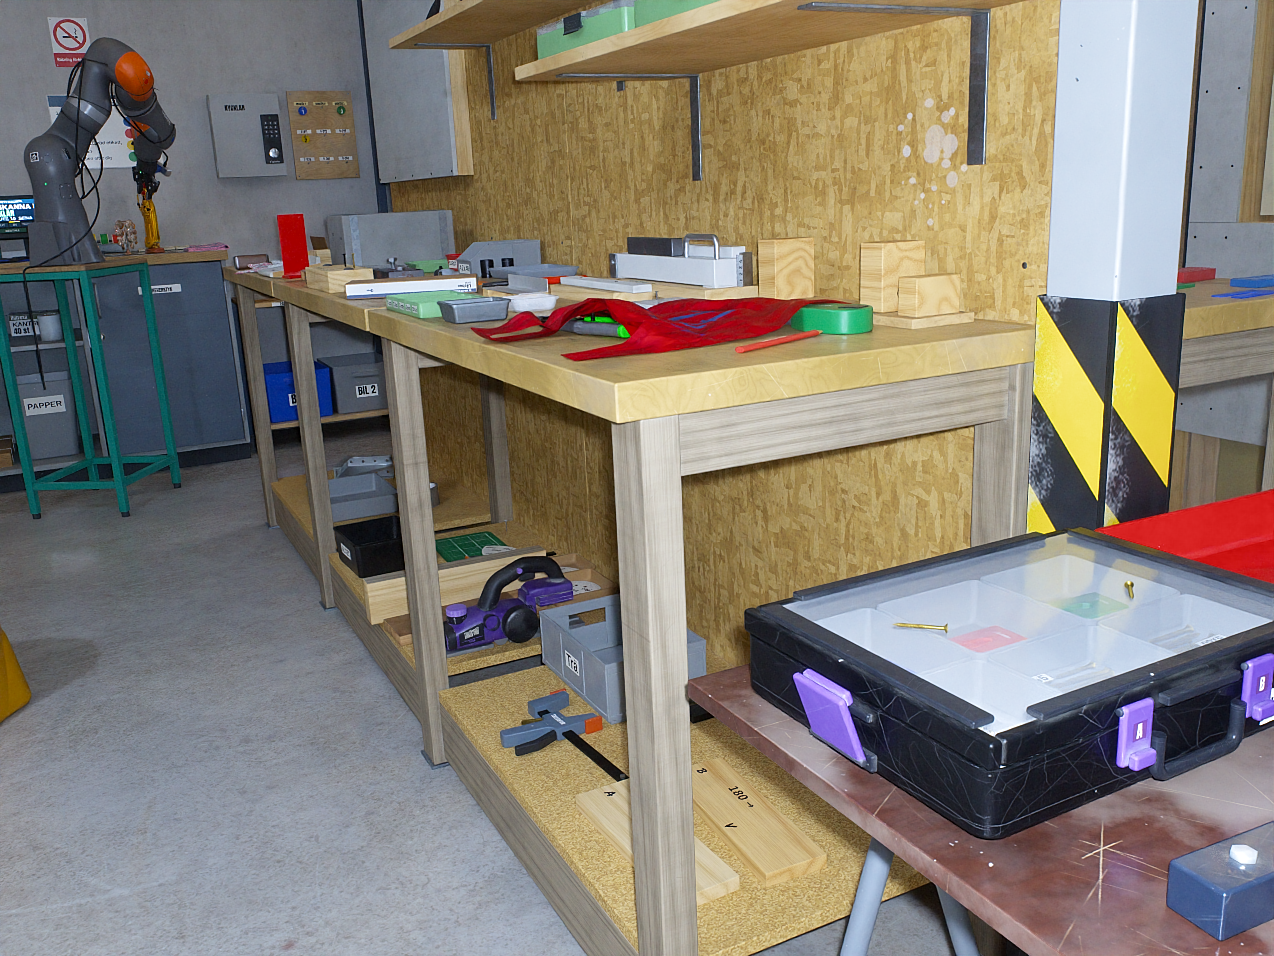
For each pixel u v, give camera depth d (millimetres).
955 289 1366
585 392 1123
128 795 2073
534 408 2877
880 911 1645
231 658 2685
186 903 1741
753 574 2014
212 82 4967
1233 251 3014
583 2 2214
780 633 909
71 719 2398
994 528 1382
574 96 2372
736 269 1769
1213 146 3018
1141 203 1173
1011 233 1341
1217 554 1268
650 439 1097
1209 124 3019
